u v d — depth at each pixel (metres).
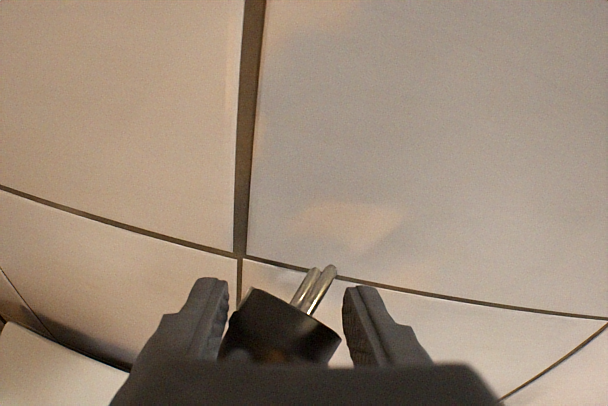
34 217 0.192
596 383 0.231
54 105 0.133
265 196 0.146
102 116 0.133
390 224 0.144
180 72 0.115
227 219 0.159
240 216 0.158
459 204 0.131
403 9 0.091
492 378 0.230
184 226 0.167
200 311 0.114
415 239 0.147
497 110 0.104
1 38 0.114
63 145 0.147
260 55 0.109
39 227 0.198
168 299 0.219
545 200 0.122
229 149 0.133
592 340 0.185
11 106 0.137
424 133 0.115
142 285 0.214
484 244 0.143
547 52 0.088
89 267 0.216
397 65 0.102
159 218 0.167
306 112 0.118
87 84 0.124
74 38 0.111
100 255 0.202
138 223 0.173
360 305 0.128
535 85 0.096
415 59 0.100
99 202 0.168
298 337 0.124
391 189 0.133
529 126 0.105
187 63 0.113
